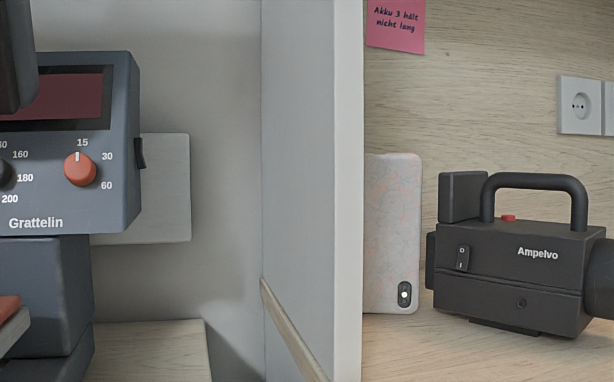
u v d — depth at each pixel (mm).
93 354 394
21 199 302
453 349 335
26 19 254
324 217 292
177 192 461
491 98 593
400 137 563
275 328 477
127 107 336
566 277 318
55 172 312
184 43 507
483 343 343
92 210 314
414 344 347
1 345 217
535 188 365
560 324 322
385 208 407
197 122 518
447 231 386
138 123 402
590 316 341
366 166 405
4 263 300
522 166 614
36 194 306
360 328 282
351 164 272
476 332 366
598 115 633
